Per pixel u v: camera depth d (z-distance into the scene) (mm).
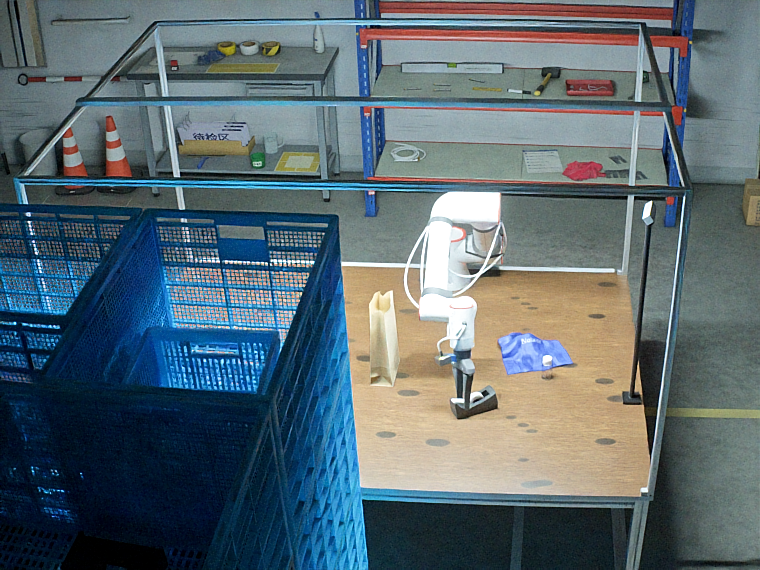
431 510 4194
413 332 3908
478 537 4058
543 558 3951
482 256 4036
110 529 1957
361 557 2781
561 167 6208
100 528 1958
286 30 6347
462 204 3672
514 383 3636
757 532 4012
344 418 2491
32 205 2380
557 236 6041
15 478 1918
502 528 4098
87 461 1905
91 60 6571
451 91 5947
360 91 5886
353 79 6467
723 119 6344
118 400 1776
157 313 2411
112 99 3155
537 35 5614
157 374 2297
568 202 6384
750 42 6079
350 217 6276
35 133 6831
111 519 1940
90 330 2028
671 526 4070
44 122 6835
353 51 6374
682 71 5629
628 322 3932
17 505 1959
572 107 3040
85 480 1892
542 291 4126
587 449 3332
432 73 6186
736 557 3903
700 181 6570
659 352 5073
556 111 5823
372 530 4100
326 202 6441
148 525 1980
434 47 6310
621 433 3394
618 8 5983
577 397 3561
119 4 6359
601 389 3594
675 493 4232
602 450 3326
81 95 6705
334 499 2401
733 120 6340
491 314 3999
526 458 3305
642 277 3290
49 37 6515
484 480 3222
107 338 2115
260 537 1745
